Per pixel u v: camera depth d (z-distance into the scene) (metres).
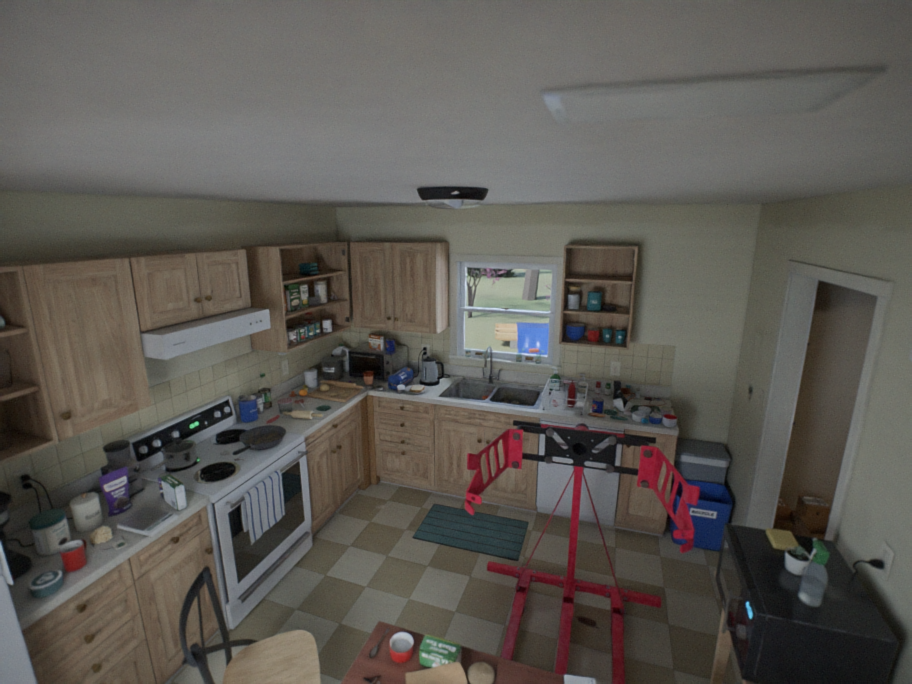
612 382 3.828
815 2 0.315
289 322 3.800
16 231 2.001
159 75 0.481
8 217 1.968
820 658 1.395
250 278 3.300
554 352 3.938
